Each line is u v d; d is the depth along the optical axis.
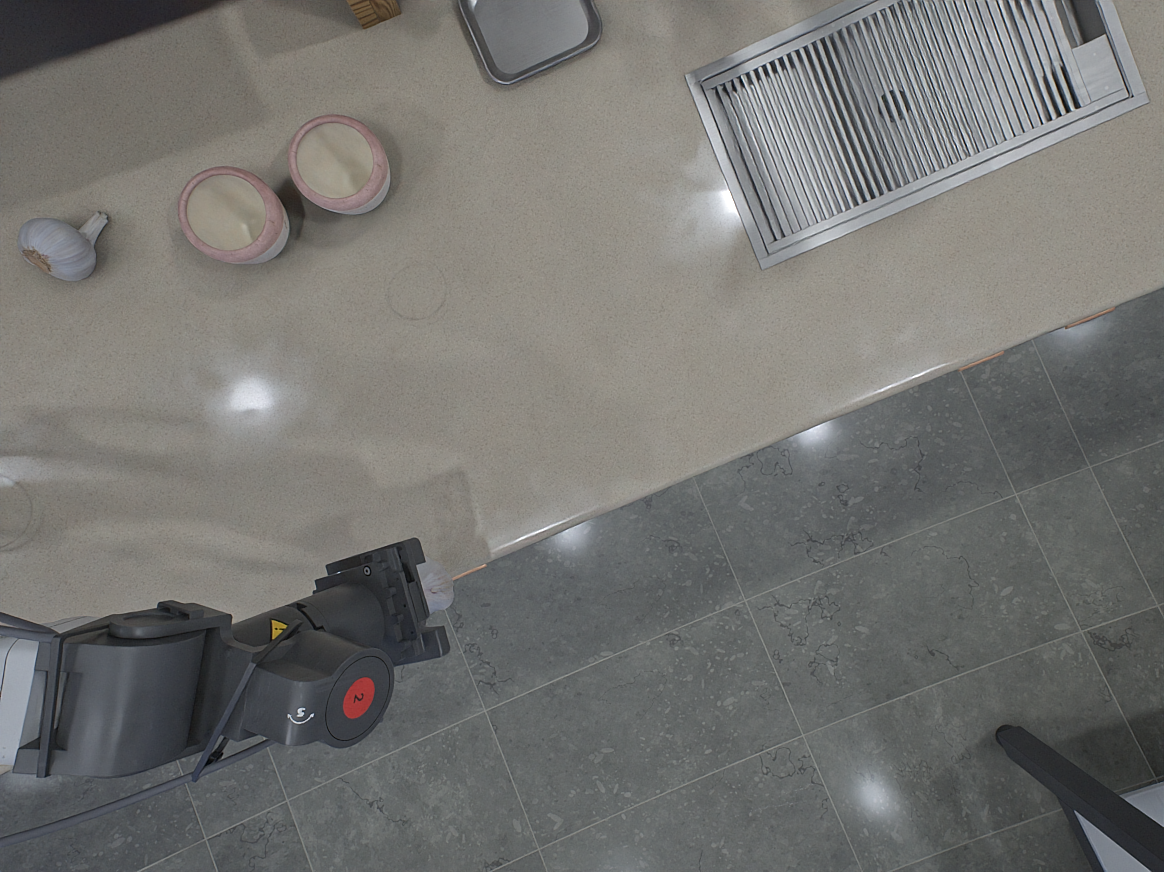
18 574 0.787
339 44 0.787
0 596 0.787
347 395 0.787
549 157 0.787
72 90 0.787
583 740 1.707
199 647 0.470
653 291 0.787
